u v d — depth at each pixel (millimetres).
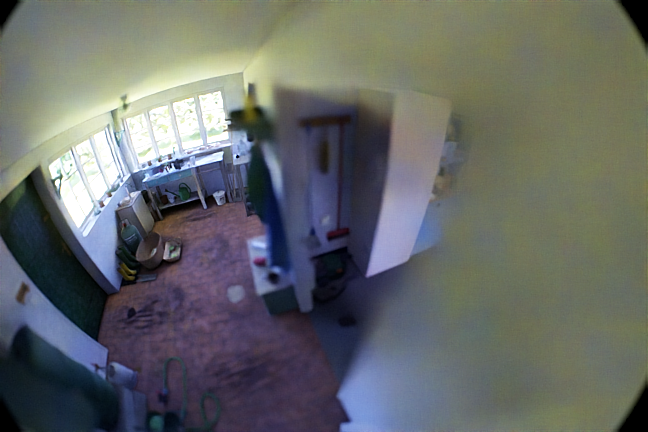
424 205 1972
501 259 143
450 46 129
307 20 365
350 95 1592
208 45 573
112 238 2167
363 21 216
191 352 1579
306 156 1783
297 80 540
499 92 108
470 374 176
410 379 318
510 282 134
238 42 643
